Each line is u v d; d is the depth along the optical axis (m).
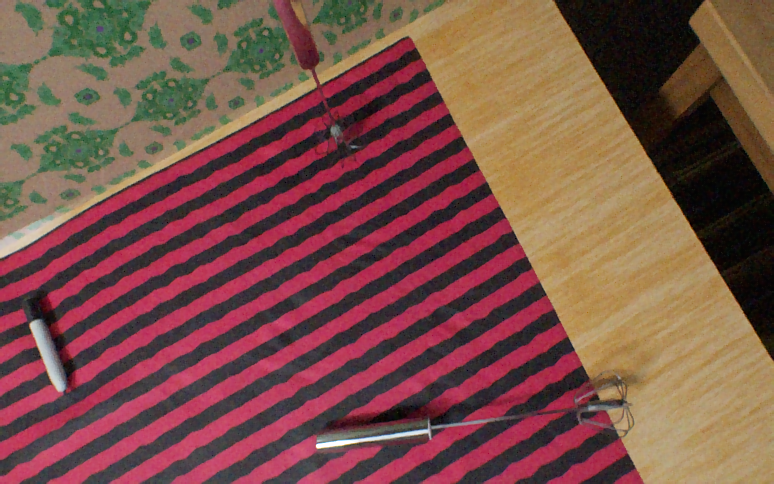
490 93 0.617
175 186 0.613
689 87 0.661
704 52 0.612
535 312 0.559
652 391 0.536
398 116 0.616
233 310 0.577
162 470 0.545
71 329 0.583
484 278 0.570
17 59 0.406
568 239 0.574
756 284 1.179
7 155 0.487
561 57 0.621
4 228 0.578
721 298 0.552
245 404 0.555
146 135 0.566
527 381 0.544
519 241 0.577
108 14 0.413
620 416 0.532
